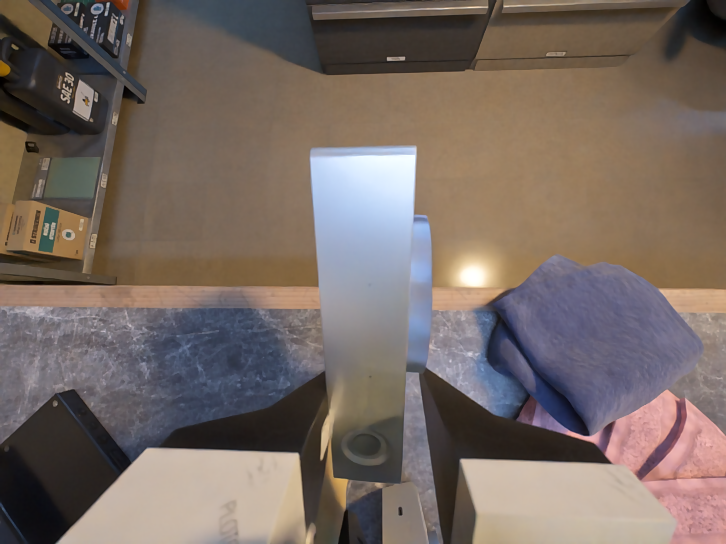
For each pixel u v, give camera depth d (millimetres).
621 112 1256
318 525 115
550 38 1157
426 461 224
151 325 252
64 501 216
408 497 202
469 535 54
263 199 1260
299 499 63
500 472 58
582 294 232
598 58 1250
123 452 234
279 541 51
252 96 1351
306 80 1353
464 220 1205
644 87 1272
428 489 221
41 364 250
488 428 73
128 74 1280
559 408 201
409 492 207
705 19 1315
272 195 1262
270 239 1228
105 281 1177
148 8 1465
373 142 1284
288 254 1213
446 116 1290
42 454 223
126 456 233
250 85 1362
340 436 101
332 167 70
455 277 1166
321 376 109
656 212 1175
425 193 1232
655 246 1152
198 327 249
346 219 74
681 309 237
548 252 1167
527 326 220
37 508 215
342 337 87
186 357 246
